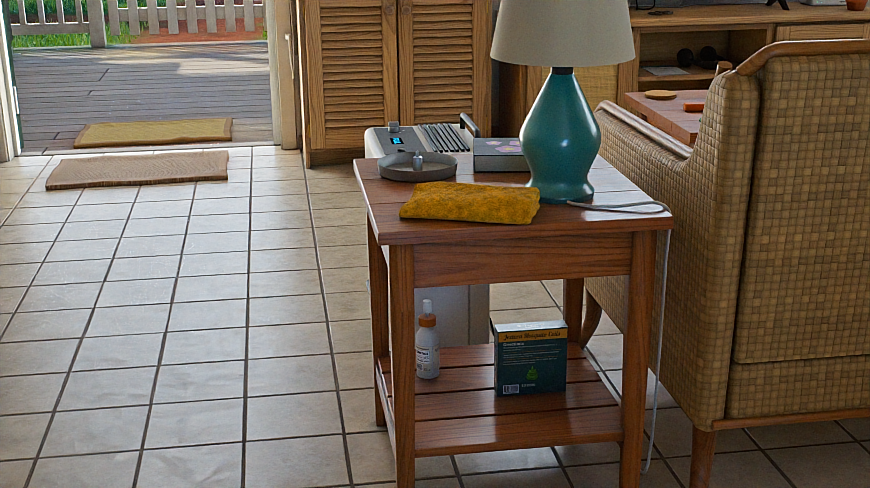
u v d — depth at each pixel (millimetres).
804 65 1676
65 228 3626
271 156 4524
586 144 1830
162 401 2426
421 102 4282
